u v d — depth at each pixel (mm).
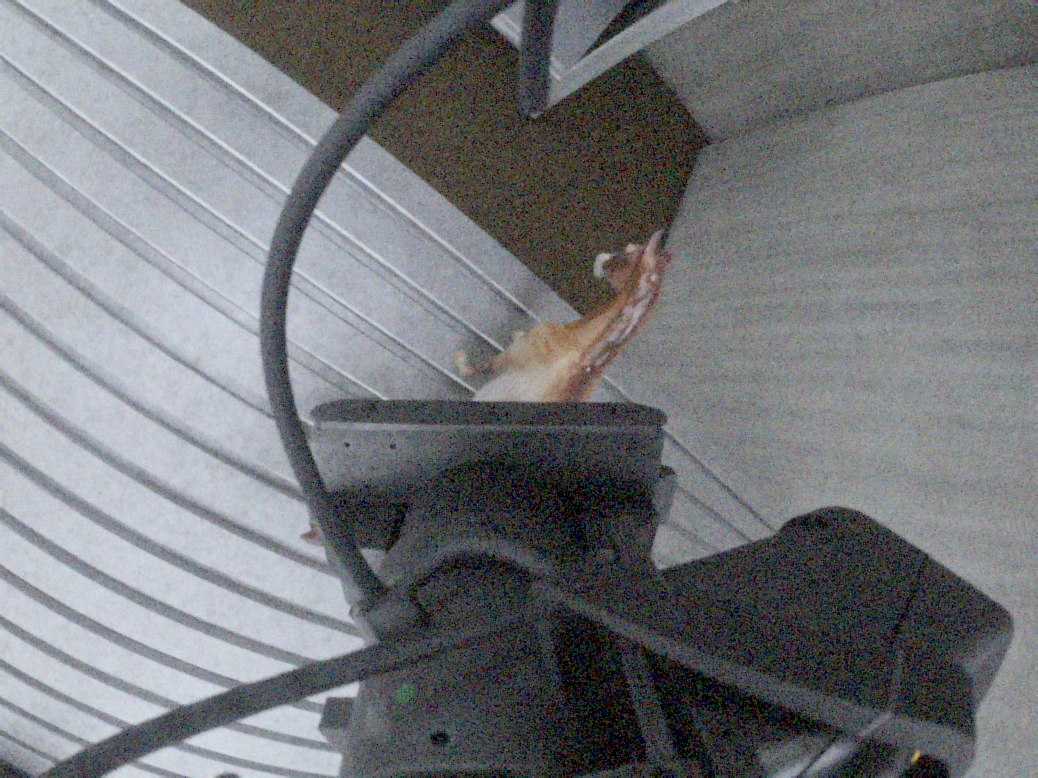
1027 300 514
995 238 603
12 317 149
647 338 1371
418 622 74
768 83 1331
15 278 147
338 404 137
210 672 225
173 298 209
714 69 1399
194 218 211
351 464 137
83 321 177
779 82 1300
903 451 644
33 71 127
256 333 249
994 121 643
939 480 565
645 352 1346
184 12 181
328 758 257
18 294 150
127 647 186
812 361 893
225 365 229
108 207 179
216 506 226
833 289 924
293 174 243
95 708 168
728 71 1376
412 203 289
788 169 1226
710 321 1201
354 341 273
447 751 51
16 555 146
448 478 132
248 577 236
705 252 1358
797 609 56
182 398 215
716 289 1242
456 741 52
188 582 214
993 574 416
